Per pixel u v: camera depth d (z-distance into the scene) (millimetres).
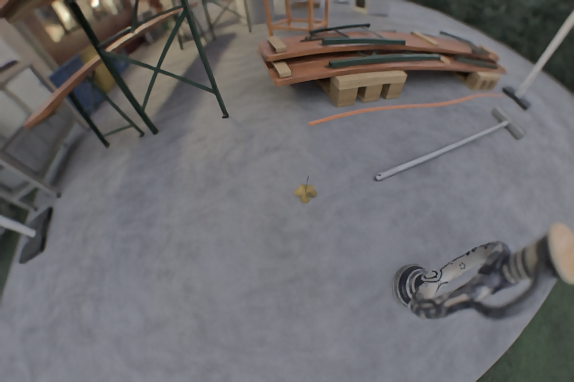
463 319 371
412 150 702
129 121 765
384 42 736
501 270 170
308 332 411
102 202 647
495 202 552
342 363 362
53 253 500
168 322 416
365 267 490
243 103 915
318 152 712
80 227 579
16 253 474
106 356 324
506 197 557
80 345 321
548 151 690
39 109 348
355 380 334
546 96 1195
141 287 466
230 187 650
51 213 614
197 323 421
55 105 359
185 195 643
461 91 982
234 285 481
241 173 679
